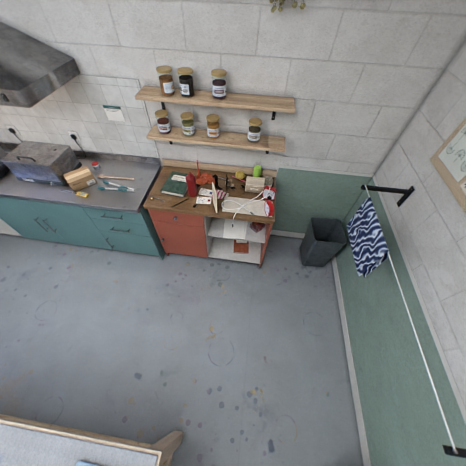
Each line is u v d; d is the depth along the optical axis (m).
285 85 1.498
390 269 1.576
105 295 2.305
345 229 2.355
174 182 1.969
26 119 1.986
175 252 2.468
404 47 1.266
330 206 2.300
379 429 1.489
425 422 1.161
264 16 1.247
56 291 2.321
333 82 1.447
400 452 1.296
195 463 1.587
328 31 1.259
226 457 1.608
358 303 1.931
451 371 1.060
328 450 1.639
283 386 1.867
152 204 1.854
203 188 1.981
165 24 1.335
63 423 1.703
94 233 2.272
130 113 1.803
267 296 2.329
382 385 1.512
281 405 1.791
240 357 1.989
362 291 1.893
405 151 1.574
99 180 2.020
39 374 1.887
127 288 2.354
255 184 1.897
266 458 1.609
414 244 1.386
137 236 2.199
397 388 1.378
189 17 1.295
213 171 2.125
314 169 1.979
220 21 1.290
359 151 1.790
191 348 2.025
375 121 1.597
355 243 1.486
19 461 0.962
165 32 1.366
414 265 1.365
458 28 1.178
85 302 2.258
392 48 1.277
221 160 2.045
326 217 2.436
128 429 1.689
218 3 1.232
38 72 1.349
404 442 1.276
